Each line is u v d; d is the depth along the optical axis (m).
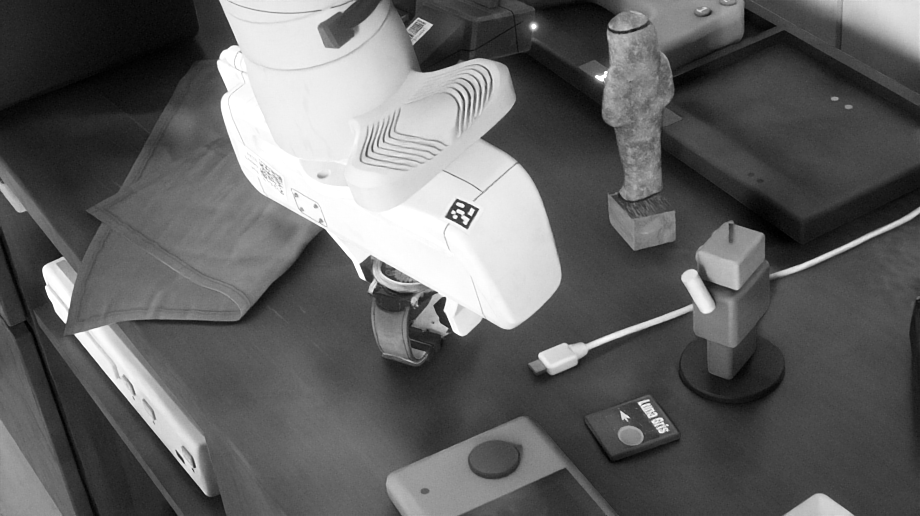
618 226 0.926
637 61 0.849
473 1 0.805
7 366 1.560
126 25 1.115
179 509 1.219
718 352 0.809
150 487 1.600
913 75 1.060
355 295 0.910
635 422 0.802
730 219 0.929
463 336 0.873
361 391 0.846
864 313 0.854
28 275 1.409
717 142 0.956
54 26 1.087
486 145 0.752
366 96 0.727
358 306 0.902
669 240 0.917
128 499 1.592
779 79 1.017
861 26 1.084
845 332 0.844
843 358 0.829
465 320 0.835
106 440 1.542
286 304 0.910
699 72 1.027
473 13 0.787
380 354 0.868
